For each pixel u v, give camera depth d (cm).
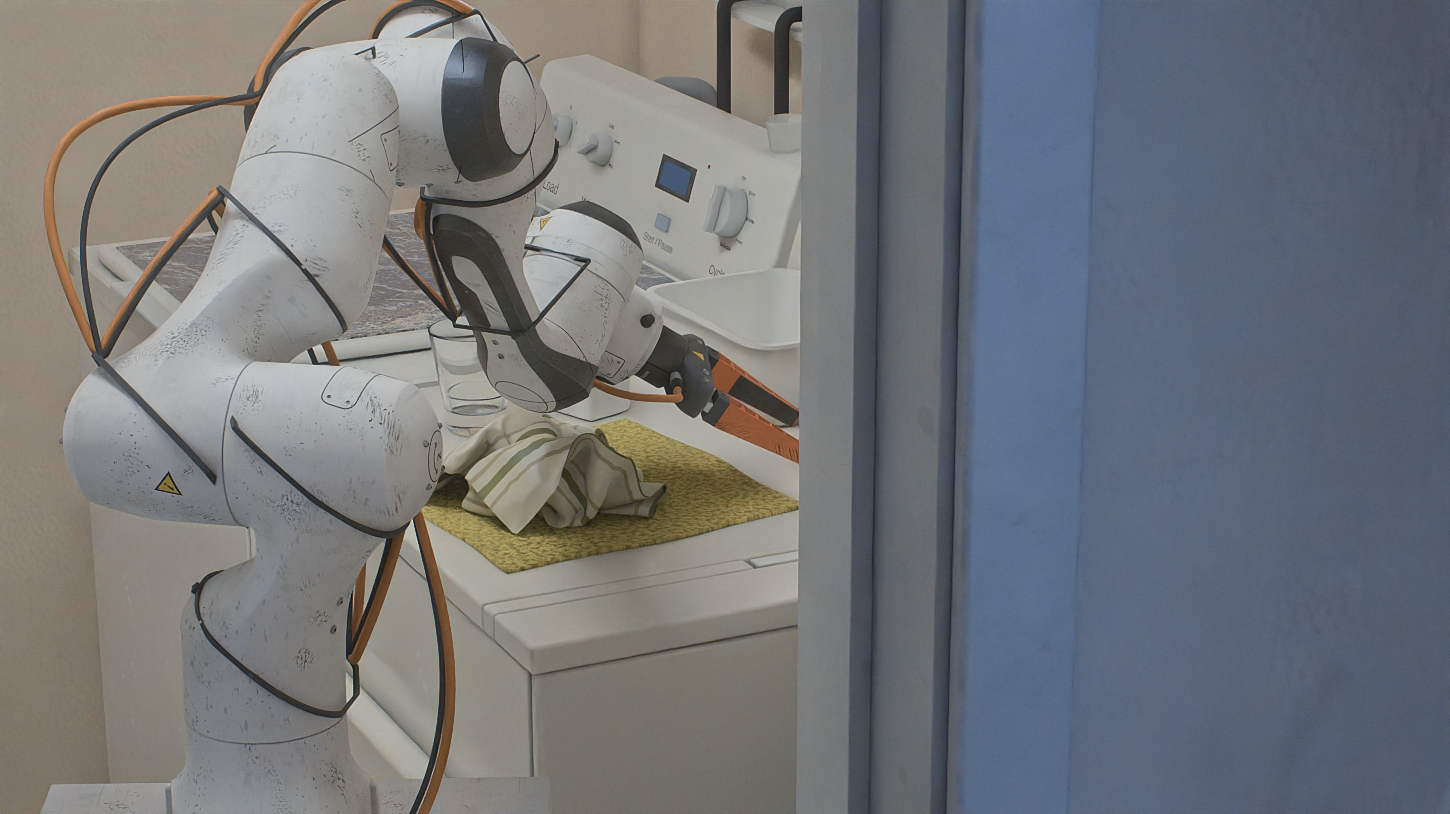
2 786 385.7
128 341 334.1
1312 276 125.5
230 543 307.3
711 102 369.9
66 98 364.8
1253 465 126.9
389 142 206.1
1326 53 122.7
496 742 246.0
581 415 290.1
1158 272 121.8
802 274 128.0
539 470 258.7
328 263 198.9
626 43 396.9
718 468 275.6
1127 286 121.3
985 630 121.3
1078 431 120.7
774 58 342.4
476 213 233.7
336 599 197.6
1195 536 126.5
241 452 191.9
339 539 193.6
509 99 212.9
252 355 199.4
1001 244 116.5
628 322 260.7
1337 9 122.3
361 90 205.4
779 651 245.9
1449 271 128.9
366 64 207.2
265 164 201.6
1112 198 119.8
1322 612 131.0
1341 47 122.9
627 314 260.8
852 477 124.0
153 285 330.1
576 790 240.7
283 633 196.0
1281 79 122.0
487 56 212.8
